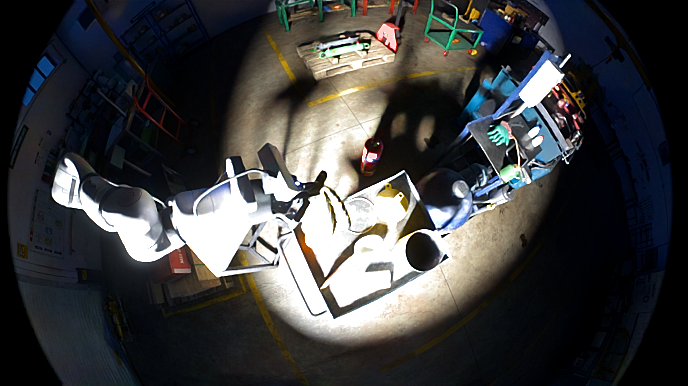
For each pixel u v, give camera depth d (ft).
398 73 7.138
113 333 3.028
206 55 8.728
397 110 6.496
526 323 4.046
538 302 4.215
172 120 7.027
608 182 5.438
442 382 3.815
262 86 7.113
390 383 3.981
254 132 6.390
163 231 0.654
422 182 3.564
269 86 7.082
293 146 6.148
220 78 7.606
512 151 2.861
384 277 2.372
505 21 5.196
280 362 4.269
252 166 5.998
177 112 7.163
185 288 3.550
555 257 4.634
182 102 7.363
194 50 9.384
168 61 8.356
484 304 4.520
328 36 8.224
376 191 2.760
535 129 2.778
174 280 3.492
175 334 4.309
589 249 4.364
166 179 4.272
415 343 4.360
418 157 5.937
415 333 4.456
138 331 4.084
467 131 3.058
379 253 2.521
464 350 4.118
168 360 3.876
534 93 1.881
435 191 3.288
